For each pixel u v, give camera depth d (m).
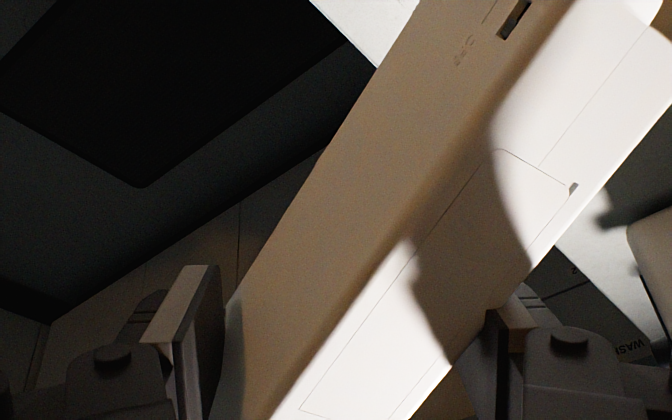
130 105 1.548
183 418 0.097
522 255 0.098
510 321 0.097
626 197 0.504
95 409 0.075
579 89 0.085
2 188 1.751
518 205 0.093
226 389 0.121
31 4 1.325
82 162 1.695
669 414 0.080
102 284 2.129
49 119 1.563
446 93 0.094
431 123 0.094
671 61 0.086
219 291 0.128
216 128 1.631
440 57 0.100
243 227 1.607
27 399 0.086
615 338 0.872
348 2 0.349
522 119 0.086
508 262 0.098
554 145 0.089
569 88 0.085
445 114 0.092
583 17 0.080
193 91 1.528
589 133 0.089
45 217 1.859
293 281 0.115
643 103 0.089
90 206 1.836
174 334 0.096
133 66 1.459
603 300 0.908
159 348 0.094
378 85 0.117
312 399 0.104
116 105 1.545
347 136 0.120
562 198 0.094
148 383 0.080
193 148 1.682
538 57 0.082
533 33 0.082
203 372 0.109
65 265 2.052
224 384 0.123
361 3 0.350
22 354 1.981
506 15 0.088
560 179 0.092
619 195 0.501
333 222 0.110
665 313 0.461
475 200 0.091
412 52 0.110
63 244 1.965
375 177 0.103
